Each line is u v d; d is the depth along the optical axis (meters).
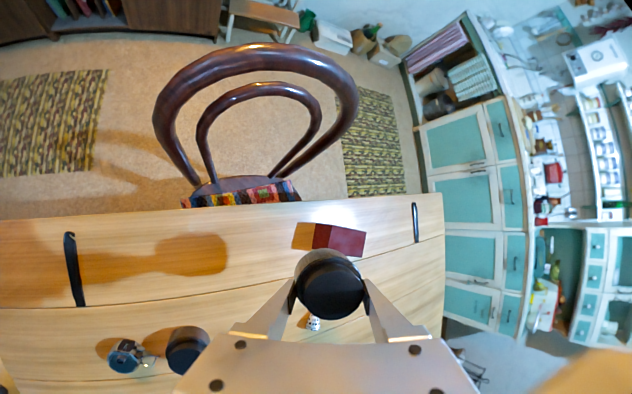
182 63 0.897
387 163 1.504
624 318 0.452
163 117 0.215
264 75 1.107
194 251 0.258
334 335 0.347
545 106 0.993
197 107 0.933
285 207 0.322
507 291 1.063
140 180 0.805
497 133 1.051
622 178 0.576
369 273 0.392
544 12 0.715
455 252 1.448
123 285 0.212
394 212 0.435
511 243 1.052
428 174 1.591
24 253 0.150
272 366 0.070
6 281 0.130
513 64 1.109
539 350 0.980
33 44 0.486
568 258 0.923
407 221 0.455
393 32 1.356
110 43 0.711
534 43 0.901
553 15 0.647
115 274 0.209
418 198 0.481
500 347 1.304
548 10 0.679
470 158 1.257
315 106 0.281
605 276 0.565
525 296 0.923
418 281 0.467
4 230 0.137
